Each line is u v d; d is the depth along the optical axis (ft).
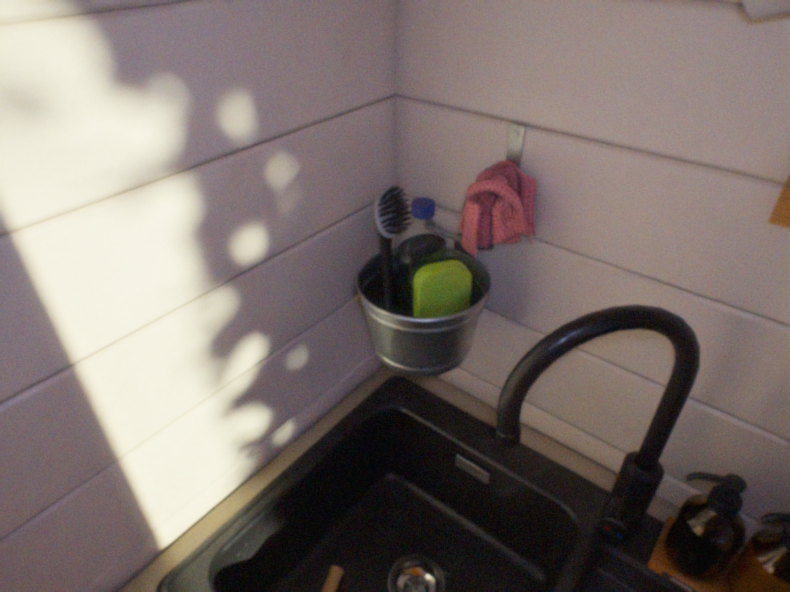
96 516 1.937
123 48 1.428
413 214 2.150
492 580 2.682
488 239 2.238
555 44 1.865
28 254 1.427
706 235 1.843
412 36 2.202
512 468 2.589
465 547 2.819
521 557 2.751
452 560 2.765
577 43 1.819
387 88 2.326
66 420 1.699
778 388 1.933
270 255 2.143
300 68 1.916
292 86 1.917
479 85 2.116
